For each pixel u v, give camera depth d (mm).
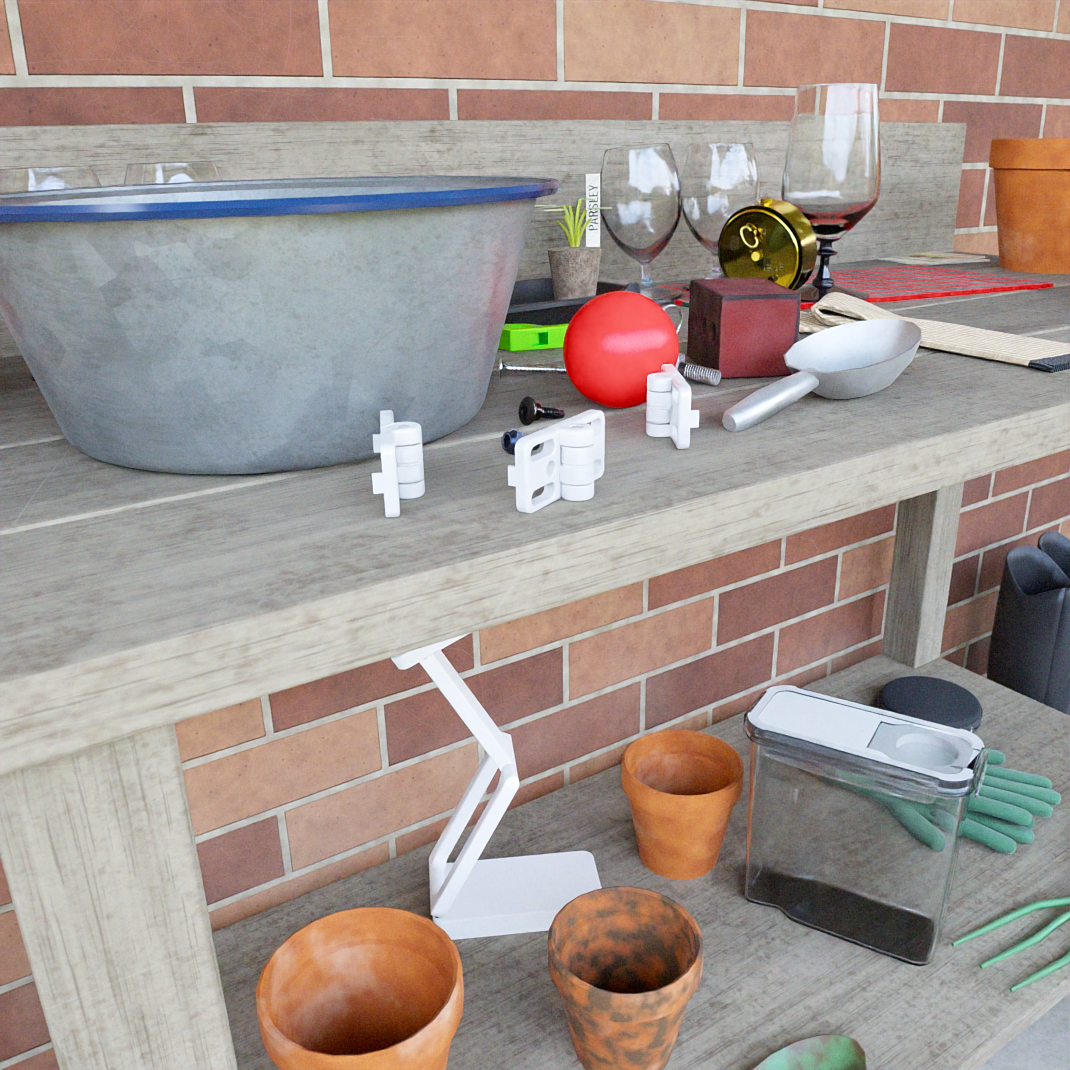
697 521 416
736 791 993
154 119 779
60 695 289
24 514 409
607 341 519
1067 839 1071
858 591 1486
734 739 1269
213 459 437
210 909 1019
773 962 920
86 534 386
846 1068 801
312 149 821
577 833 1101
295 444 439
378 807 1102
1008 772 1144
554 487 410
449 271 434
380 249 404
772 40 1098
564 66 966
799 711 935
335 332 415
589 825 1113
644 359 521
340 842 1086
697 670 1333
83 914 335
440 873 987
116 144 739
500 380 626
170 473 458
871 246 1232
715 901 997
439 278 432
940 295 932
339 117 860
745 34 1075
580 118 992
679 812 974
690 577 1273
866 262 1205
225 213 365
